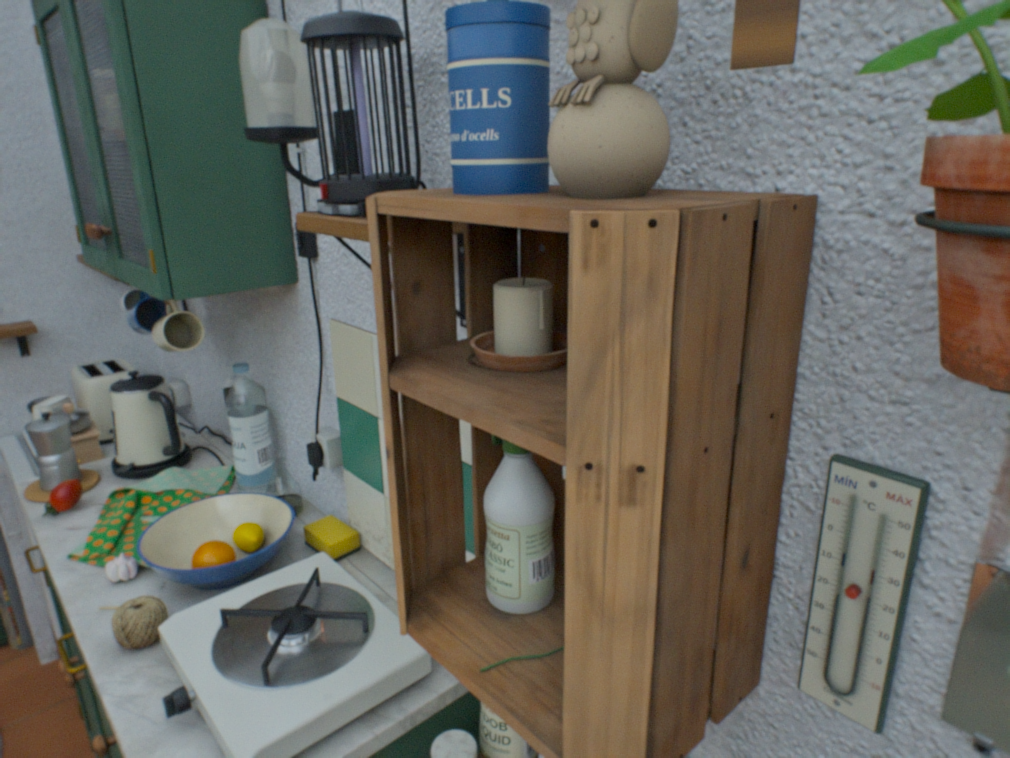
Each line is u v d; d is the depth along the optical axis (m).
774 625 0.660
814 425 0.586
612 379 0.460
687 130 0.615
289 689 0.905
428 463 0.790
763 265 0.501
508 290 0.657
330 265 1.199
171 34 1.075
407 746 0.957
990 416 0.484
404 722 0.931
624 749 0.555
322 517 1.440
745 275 0.486
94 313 2.120
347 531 1.309
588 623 0.523
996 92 0.362
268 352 1.514
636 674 0.530
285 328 1.408
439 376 0.655
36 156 1.938
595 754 0.561
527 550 0.743
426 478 0.793
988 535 0.501
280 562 1.284
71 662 1.427
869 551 0.556
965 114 0.418
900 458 0.537
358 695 0.902
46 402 1.833
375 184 0.808
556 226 0.453
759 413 0.549
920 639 0.556
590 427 0.473
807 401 0.585
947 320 0.383
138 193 1.120
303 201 1.198
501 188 0.588
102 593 1.204
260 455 1.504
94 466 1.699
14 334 1.911
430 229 0.720
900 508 0.530
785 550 0.633
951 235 0.365
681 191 0.591
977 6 0.439
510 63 0.558
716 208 0.444
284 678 0.923
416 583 0.820
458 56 0.570
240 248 1.220
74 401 2.137
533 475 0.736
